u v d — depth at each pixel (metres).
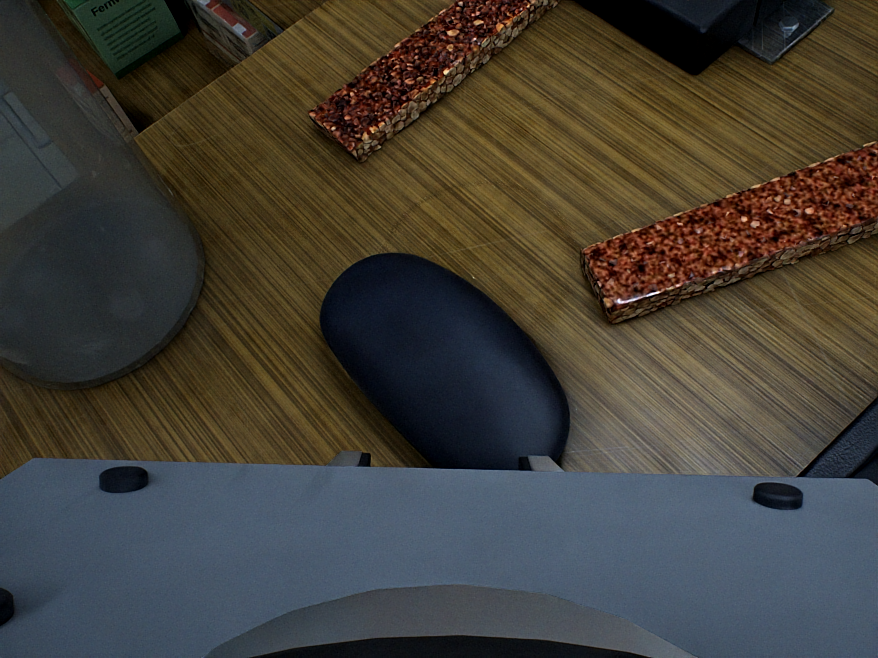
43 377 0.341
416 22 0.402
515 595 0.060
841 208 0.304
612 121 0.355
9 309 0.361
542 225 0.336
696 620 0.079
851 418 0.280
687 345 0.302
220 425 0.318
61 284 0.362
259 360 0.328
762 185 0.314
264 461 0.308
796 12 0.362
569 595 0.083
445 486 0.114
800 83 0.348
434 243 0.341
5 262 0.374
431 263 0.312
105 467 0.118
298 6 0.602
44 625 0.075
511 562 0.090
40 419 0.332
